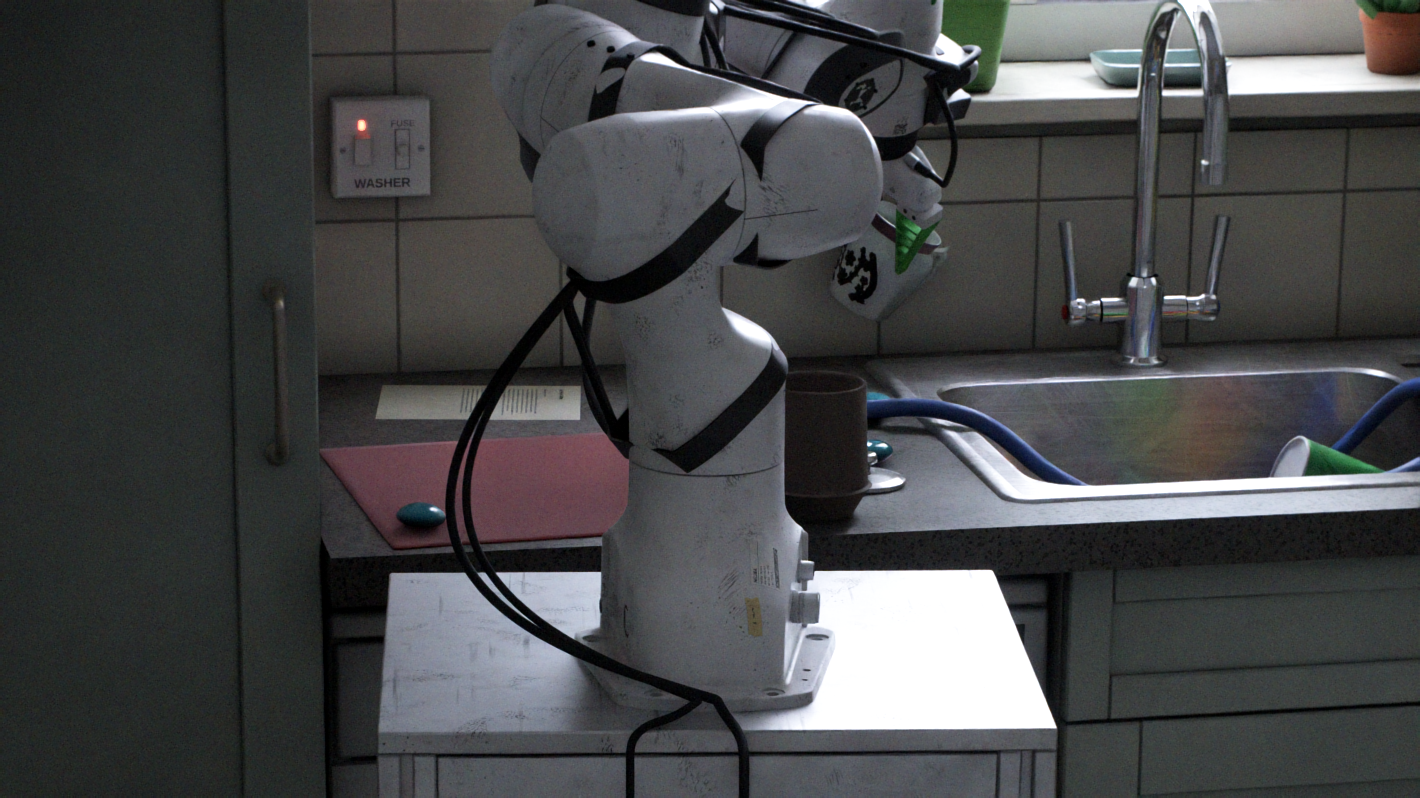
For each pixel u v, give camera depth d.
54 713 3.298
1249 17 4.111
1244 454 3.908
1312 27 4.128
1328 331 4.036
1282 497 3.471
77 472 3.244
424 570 3.285
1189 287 3.993
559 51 3.048
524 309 3.865
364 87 3.772
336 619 3.351
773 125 2.906
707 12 3.207
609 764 2.863
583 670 2.984
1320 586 3.484
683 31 3.189
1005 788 2.882
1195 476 3.903
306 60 3.179
